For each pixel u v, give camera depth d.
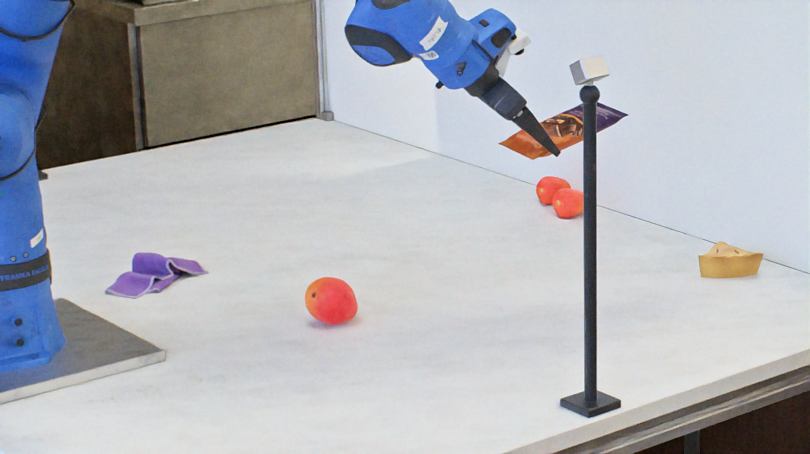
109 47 4.535
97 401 2.771
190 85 4.579
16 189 2.798
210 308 3.137
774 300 3.189
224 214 3.617
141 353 2.901
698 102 3.435
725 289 3.238
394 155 4.008
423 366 2.905
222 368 2.893
